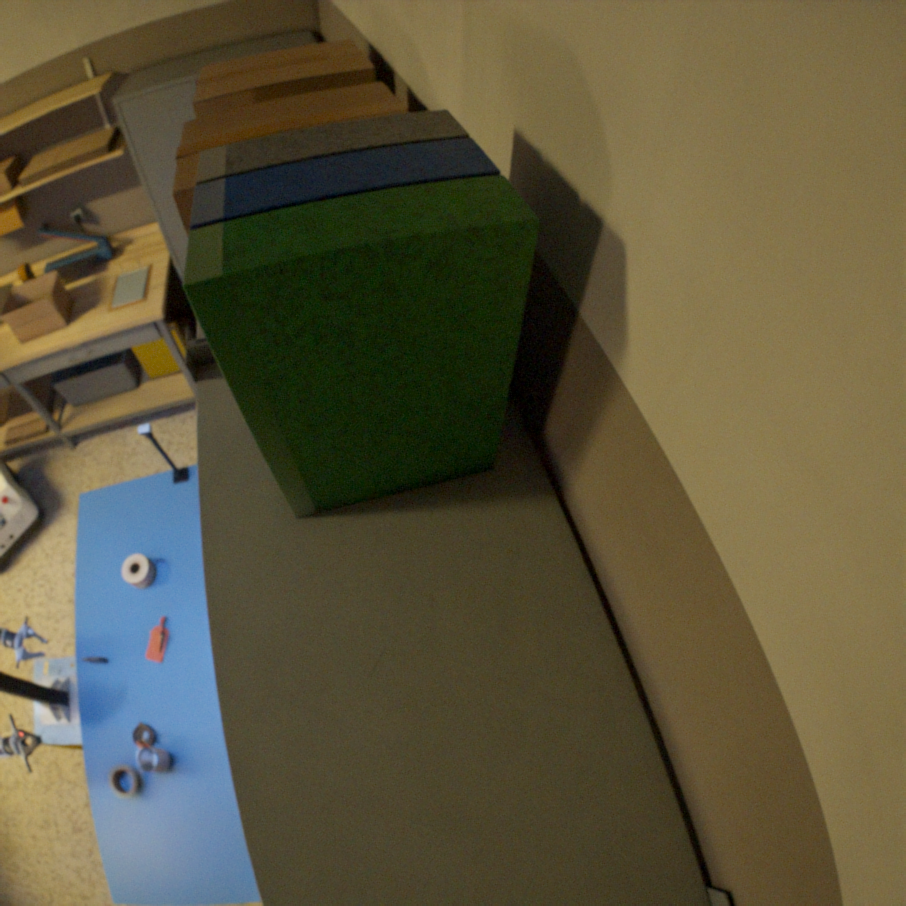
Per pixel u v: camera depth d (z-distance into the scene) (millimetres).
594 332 461
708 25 207
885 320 174
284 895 382
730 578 333
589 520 570
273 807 434
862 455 205
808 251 209
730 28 194
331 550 593
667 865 388
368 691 505
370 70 889
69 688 1620
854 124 152
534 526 608
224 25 1826
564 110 391
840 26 130
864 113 144
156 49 1803
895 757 176
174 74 1702
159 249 2510
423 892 389
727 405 306
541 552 589
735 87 212
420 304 389
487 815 433
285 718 487
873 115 140
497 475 646
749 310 265
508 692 503
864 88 137
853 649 219
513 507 622
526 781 451
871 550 205
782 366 250
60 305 2143
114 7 1539
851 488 215
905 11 88
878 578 200
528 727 482
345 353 411
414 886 392
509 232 352
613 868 393
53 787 1746
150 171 1943
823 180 184
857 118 149
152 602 1527
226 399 716
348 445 519
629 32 273
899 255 156
